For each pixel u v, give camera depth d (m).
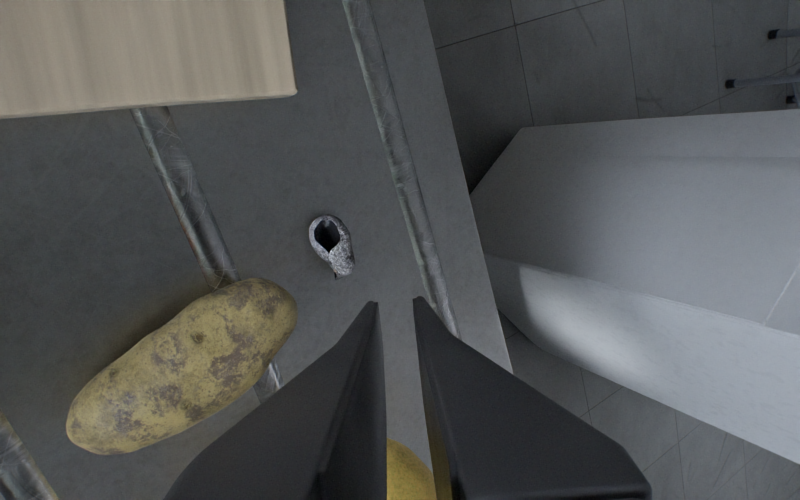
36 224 0.204
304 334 0.266
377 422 0.112
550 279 0.964
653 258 0.794
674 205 0.831
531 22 1.332
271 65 0.216
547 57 1.375
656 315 0.802
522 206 1.098
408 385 0.302
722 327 0.698
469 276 0.310
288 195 0.249
